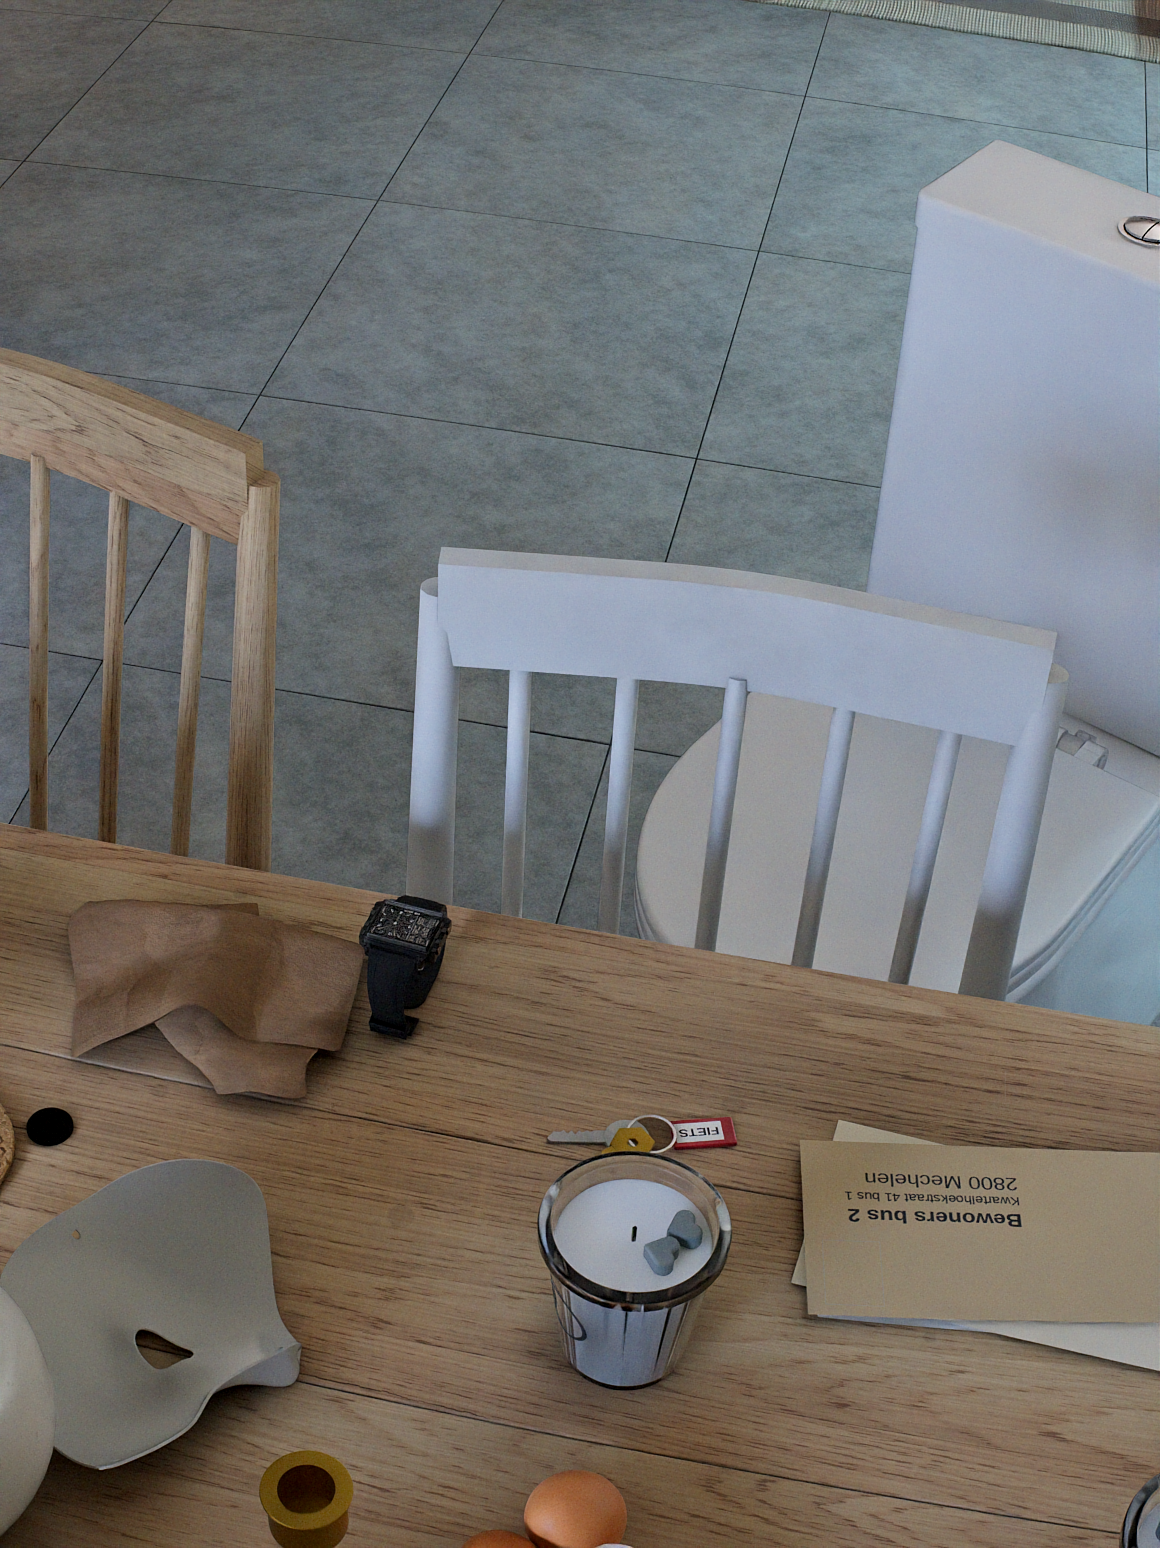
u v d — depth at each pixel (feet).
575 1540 3.280
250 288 11.173
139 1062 4.119
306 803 8.356
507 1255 3.831
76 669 8.884
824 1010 4.288
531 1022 4.237
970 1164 3.995
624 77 13.243
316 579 9.383
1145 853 6.407
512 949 4.377
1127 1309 3.761
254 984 4.183
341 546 9.562
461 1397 3.611
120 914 4.279
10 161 12.184
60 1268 3.660
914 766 6.434
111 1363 3.616
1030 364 6.266
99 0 13.934
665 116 12.853
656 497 9.924
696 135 12.679
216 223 11.680
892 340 11.038
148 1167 3.762
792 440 10.316
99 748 8.537
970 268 6.225
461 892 8.041
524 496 9.889
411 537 9.629
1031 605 6.691
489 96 12.966
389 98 12.900
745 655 4.664
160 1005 4.075
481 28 13.723
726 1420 3.596
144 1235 3.755
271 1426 3.551
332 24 13.702
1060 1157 4.014
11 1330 3.199
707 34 13.793
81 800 8.316
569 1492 3.305
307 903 4.448
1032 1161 4.005
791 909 5.984
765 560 9.608
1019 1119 4.098
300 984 4.234
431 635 4.695
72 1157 3.945
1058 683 4.520
